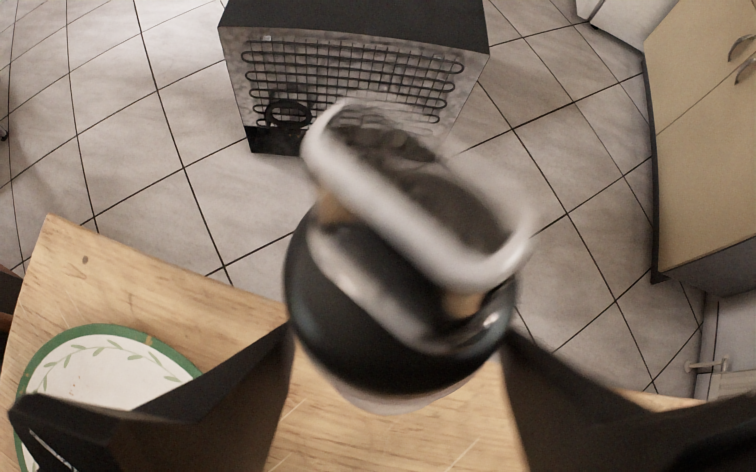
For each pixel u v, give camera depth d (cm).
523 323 106.6
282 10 66.0
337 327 9.2
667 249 102.9
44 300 25.1
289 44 69.0
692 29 101.0
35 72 111.3
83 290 25.9
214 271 101.0
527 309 107.9
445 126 92.8
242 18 64.6
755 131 70.8
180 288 27.1
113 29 119.8
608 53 144.0
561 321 108.0
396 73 74.6
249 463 8.8
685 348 110.2
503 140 122.6
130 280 26.7
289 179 110.5
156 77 115.4
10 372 22.7
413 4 69.9
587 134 128.4
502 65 132.0
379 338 9.0
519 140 123.5
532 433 9.0
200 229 103.5
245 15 64.9
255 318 27.3
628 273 115.1
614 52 145.0
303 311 9.5
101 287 26.2
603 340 107.8
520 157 121.6
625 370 105.8
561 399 7.8
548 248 113.9
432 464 25.7
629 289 113.6
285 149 111.5
